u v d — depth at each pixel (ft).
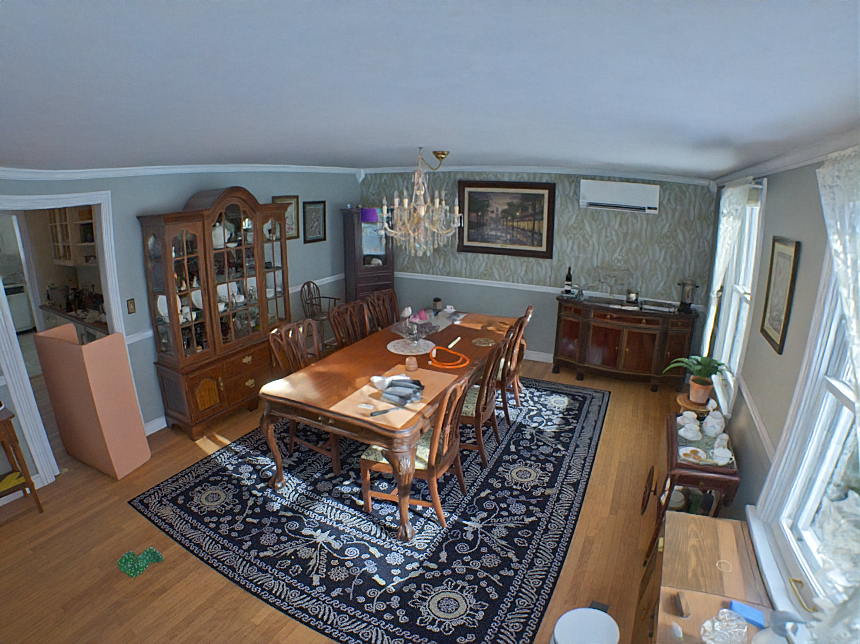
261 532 8.213
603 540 8.066
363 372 10.057
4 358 7.588
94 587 6.072
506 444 11.878
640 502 9.133
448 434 8.632
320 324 16.731
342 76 3.861
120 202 9.834
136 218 10.396
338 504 9.325
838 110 3.306
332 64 3.434
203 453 10.878
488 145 9.869
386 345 11.857
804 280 5.244
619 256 15.658
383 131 7.770
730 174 9.976
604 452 11.320
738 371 8.448
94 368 8.527
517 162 14.538
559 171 15.787
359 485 10.046
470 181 17.273
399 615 6.436
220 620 5.894
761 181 7.456
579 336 15.764
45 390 13.468
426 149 11.085
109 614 5.638
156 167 10.441
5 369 7.604
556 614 6.350
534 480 10.243
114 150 6.546
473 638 5.958
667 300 15.229
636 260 15.411
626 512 8.850
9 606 5.740
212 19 2.138
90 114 3.859
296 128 6.931
